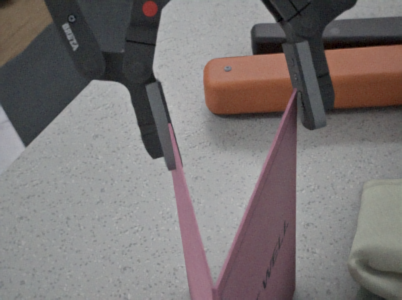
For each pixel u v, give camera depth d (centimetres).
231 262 31.2
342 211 50.8
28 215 52.2
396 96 55.0
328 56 55.4
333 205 51.2
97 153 55.3
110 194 52.9
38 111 189.3
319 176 52.8
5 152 78.3
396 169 52.8
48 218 51.9
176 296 47.5
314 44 36.4
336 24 58.2
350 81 54.1
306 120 37.3
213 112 56.2
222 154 54.6
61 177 54.1
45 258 49.9
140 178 53.6
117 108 58.1
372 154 53.7
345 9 35.8
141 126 36.0
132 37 34.9
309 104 36.3
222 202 51.9
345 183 52.3
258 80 54.4
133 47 35.0
